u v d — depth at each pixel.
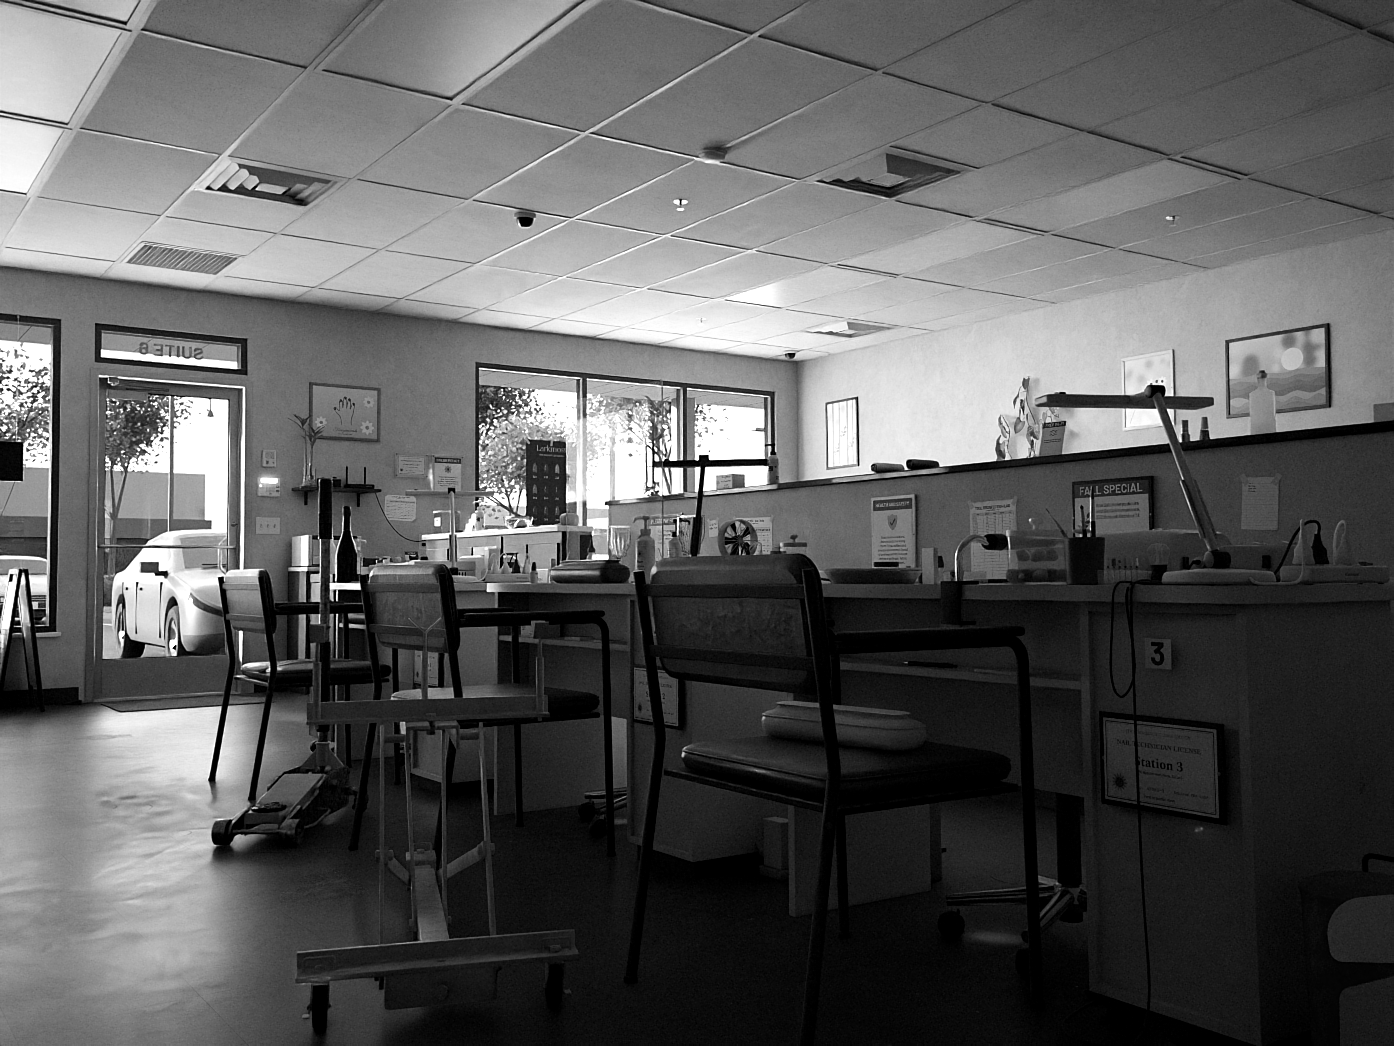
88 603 8.285
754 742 2.475
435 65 4.930
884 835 3.099
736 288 8.733
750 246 7.634
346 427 9.290
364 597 3.742
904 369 10.581
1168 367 8.523
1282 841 2.064
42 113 5.458
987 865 3.452
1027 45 4.775
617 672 3.821
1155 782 2.154
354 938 2.794
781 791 2.255
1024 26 4.614
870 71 4.999
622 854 3.603
